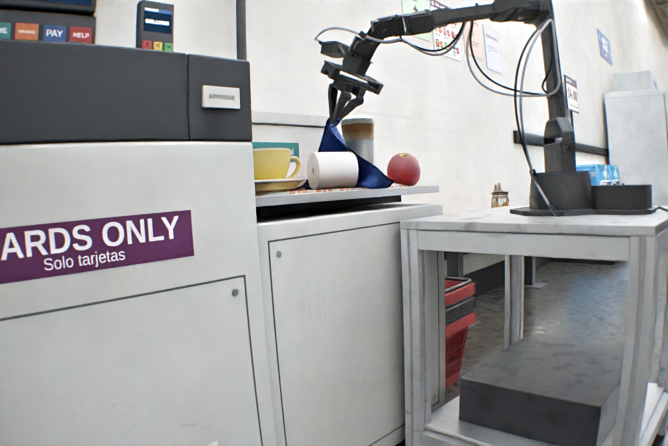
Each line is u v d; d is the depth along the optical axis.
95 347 0.527
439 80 2.384
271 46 1.615
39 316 0.478
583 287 2.662
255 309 0.703
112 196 0.545
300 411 0.795
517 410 0.868
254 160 0.834
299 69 1.710
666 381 0.957
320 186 0.935
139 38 1.011
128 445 0.551
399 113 2.140
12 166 0.454
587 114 4.476
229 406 0.668
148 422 0.574
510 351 1.084
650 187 0.811
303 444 0.800
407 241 0.942
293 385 0.784
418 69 2.249
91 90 0.518
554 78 0.901
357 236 0.892
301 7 1.708
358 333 0.898
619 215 0.795
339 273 0.859
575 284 2.759
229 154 0.667
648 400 0.912
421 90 2.266
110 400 0.538
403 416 1.012
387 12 2.078
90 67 0.515
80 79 0.507
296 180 0.850
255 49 1.566
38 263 0.478
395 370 0.985
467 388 0.951
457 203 2.510
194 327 0.629
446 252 2.169
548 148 0.948
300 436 0.795
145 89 0.570
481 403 0.928
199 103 0.629
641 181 4.709
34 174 0.473
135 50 0.556
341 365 0.867
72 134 0.505
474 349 1.832
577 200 0.877
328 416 0.844
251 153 0.695
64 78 0.492
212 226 0.650
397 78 2.129
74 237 0.510
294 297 0.784
